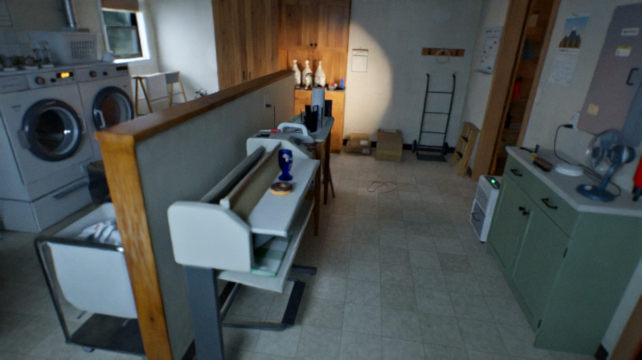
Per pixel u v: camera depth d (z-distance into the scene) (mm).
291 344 1848
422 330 1965
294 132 2379
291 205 1457
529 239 2011
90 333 1733
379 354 1806
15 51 3179
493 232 2554
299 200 1510
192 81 5325
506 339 1924
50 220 2812
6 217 2733
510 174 2326
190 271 1343
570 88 2275
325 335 1911
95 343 1679
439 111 4907
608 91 1762
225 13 4414
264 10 4329
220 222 1233
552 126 2455
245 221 1321
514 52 3520
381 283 2332
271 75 2973
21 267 2372
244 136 2221
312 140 2394
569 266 1667
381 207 3387
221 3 4377
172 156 1408
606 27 1973
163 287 1426
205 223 1245
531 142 2745
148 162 1254
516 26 3432
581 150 2103
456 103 4830
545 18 4289
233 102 1992
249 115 2280
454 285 2337
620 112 1666
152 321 1461
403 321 2023
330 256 2602
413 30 4573
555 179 1821
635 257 1598
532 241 1975
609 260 1624
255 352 1794
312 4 4359
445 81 4746
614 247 1596
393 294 2235
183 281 1589
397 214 3261
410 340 1897
